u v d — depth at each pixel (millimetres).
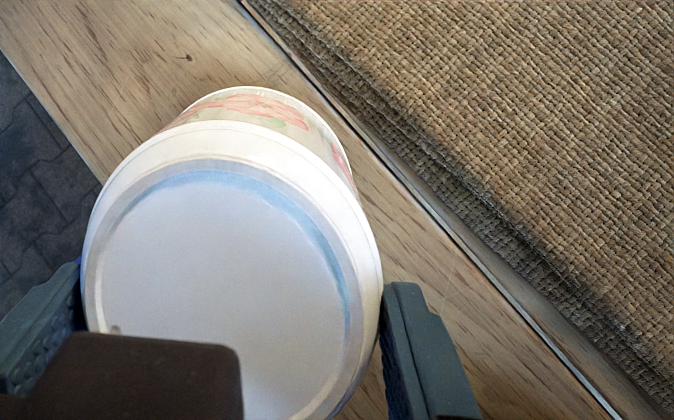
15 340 115
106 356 73
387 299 120
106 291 126
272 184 118
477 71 205
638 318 186
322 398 113
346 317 114
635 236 189
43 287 135
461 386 93
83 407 64
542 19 203
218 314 120
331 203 119
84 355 73
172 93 237
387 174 215
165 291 123
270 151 124
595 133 195
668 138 191
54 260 1080
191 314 122
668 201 189
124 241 126
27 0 257
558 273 194
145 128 239
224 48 234
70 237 1077
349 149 219
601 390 194
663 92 192
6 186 1116
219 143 125
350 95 217
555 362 197
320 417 113
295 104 192
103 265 127
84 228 1072
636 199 190
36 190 1101
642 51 194
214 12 236
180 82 237
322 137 164
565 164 196
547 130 198
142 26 243
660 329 184
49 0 254
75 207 1079
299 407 115
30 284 1086
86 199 1077
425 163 209
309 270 117
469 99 204
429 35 209
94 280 126
